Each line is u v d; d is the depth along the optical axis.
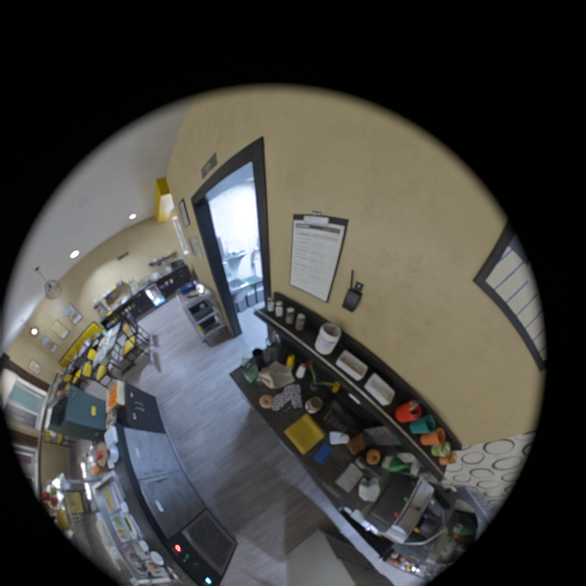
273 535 0.695
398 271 0.222
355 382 0.445
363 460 0.498
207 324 2.189
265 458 1.278
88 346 1.619
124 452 0.543
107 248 1.268
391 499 0.349
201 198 0.524
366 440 0.607
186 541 0.313
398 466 0.373
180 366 2.032
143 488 0.463
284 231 0.405
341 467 0.541
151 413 1.272
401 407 0.337
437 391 0.253
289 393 0.806
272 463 1.242
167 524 0.350
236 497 0.992
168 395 1.724
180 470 1.022
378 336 0.395
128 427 0.770
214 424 1.509
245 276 2.639
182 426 1.467
